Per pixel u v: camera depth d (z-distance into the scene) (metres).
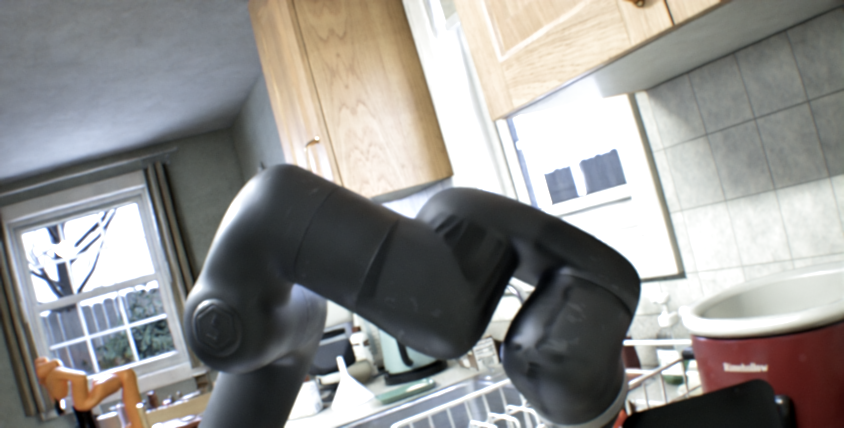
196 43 2.742
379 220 0.504
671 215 1.223
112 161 4.068
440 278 0.484
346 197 0.515
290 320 0.551
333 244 0.495
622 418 0.866
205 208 4.257
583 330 0.466
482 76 1.066
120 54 2.558
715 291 1.164
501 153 1.812
